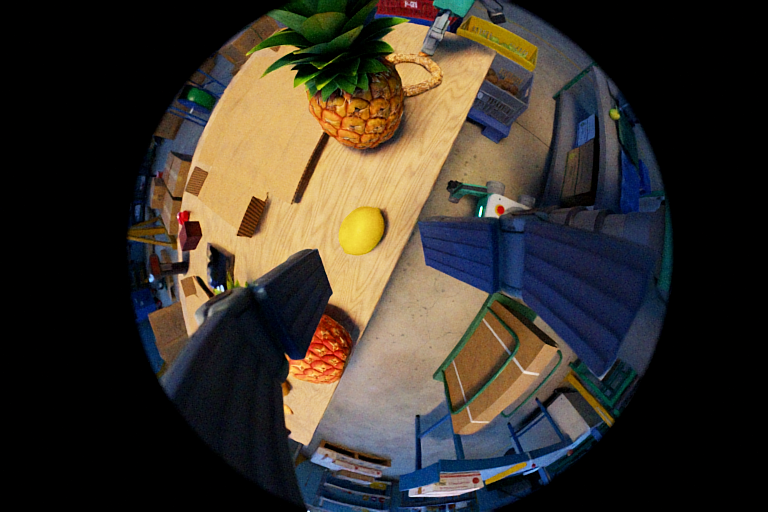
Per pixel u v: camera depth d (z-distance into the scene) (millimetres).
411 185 232
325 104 114
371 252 248
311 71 75
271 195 243
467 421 582
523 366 525
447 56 189
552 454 461
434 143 221
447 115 212
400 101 145
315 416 324
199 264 278
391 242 244
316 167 234
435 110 212
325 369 170
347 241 196
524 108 542
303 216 245
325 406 310
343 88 99
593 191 676
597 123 499
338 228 245
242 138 224
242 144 226
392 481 1716
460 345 1051
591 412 608
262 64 184
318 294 56
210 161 230
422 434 965
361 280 254
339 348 193
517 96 673
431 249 73
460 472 460
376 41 63
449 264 64
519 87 626
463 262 55
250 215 210
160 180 576
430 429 940
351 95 107
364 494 1230
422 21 454
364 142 177
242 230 203
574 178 644
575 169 636
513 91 600
